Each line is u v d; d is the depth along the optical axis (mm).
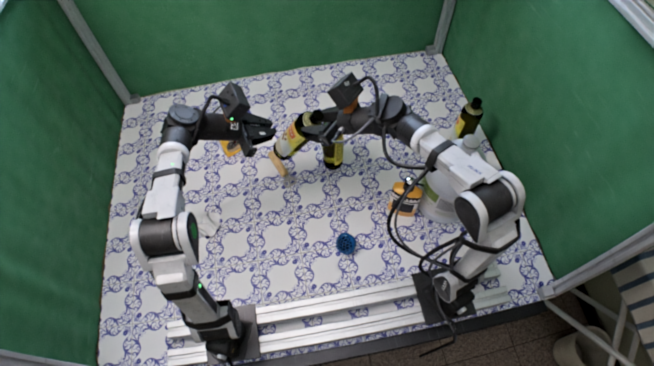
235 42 1216
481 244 580
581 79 721
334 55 1340
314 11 1165
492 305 864
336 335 847
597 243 753
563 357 1370
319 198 1081
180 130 665
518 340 1493
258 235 1029
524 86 927
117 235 1045
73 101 977
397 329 885
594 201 750
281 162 1116
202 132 719
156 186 584
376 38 1307
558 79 794
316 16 1183
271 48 1265
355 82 728
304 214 1056
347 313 910
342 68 1355
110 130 1179
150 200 562
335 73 1343
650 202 600
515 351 1471
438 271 908
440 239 999
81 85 1030
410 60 1365
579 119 752
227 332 718
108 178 1119
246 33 1194
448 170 587
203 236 1022
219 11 1105
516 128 999
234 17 1134
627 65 600
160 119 1269
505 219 556
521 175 1011
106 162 1117
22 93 755
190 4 1065
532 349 1469
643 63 566
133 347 881
